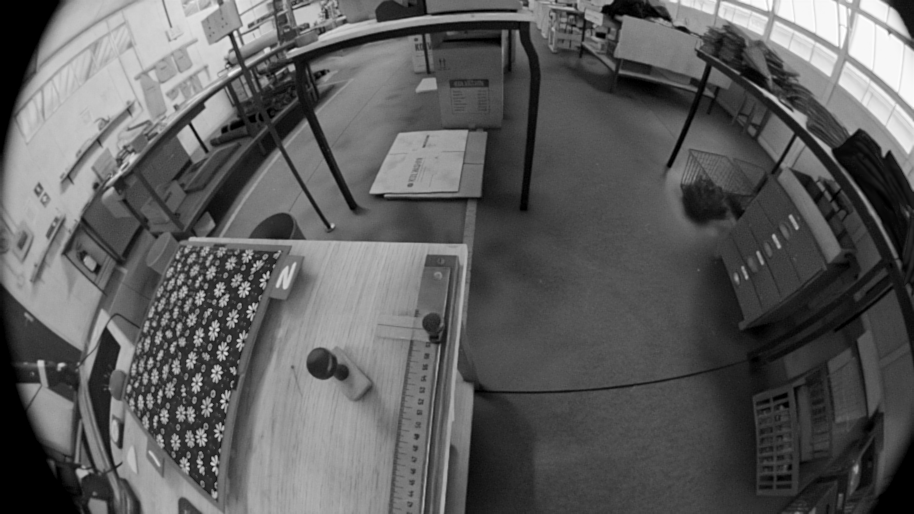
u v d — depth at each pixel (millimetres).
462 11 773
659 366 882
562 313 1070
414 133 1899
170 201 1321
